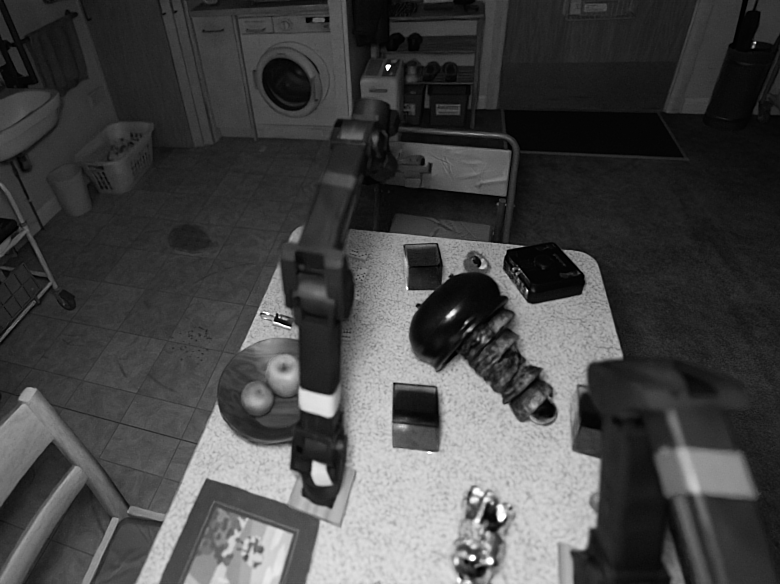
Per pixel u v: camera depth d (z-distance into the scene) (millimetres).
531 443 861
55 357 2113
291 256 660
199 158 3351
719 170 2531
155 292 2357
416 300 1157
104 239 2752
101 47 3230
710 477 429
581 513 766
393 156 920
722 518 419
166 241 2665
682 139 2795
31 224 2859
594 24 2919
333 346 706
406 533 776
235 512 831
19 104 2546
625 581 572
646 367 525
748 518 417
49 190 2988
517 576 714
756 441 1485
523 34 3069
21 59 2734
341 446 767
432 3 3097
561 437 862
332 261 638
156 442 1740
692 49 2820
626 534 560
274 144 3370
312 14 2866
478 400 938
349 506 819
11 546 1526
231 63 3161
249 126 3381
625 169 2641
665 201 2396
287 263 666
